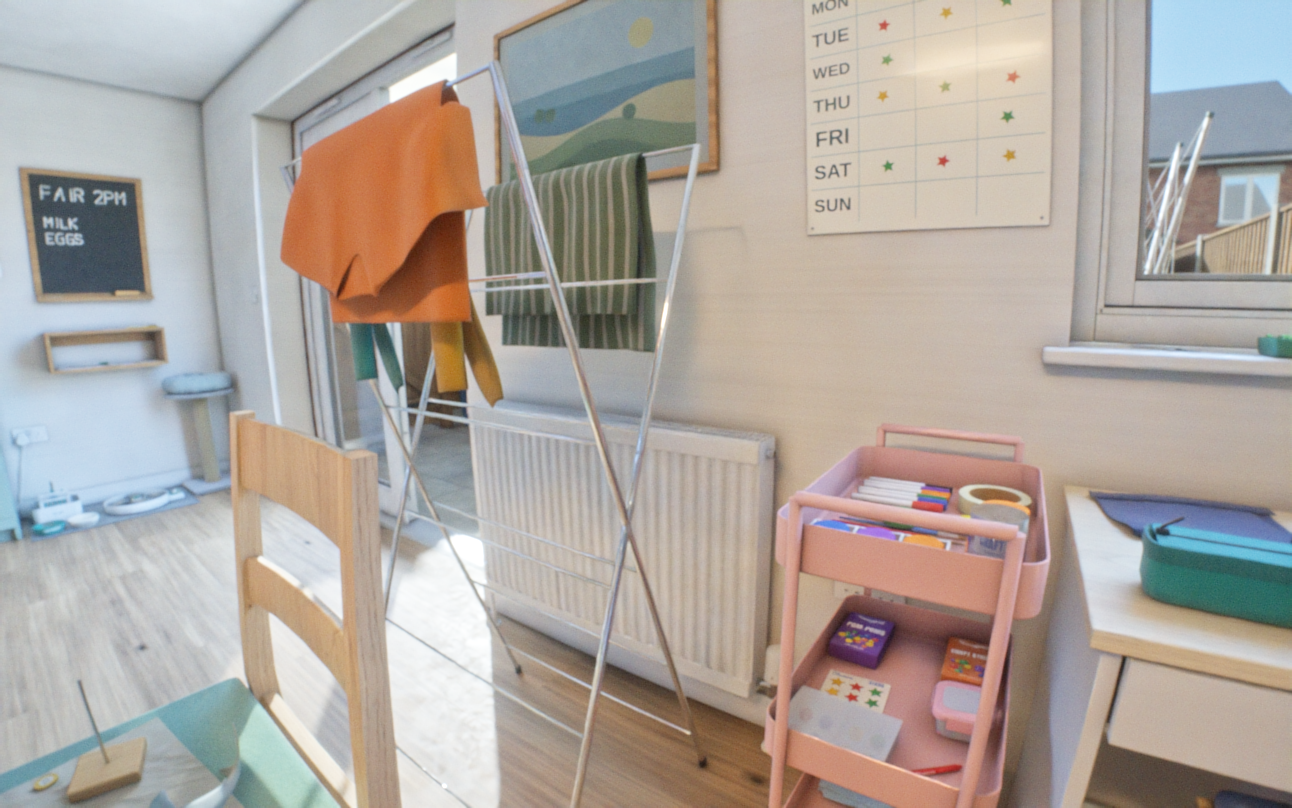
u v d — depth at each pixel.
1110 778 0.855
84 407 2.633
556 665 1.516
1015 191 0.828
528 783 1.092
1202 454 0.735
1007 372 0.884
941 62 0.854
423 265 0.715
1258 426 0.690
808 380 1.092
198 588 1.849
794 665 1.202
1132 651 0.430
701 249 1.181
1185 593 0.456
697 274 1.196
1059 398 0.843
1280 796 0.709
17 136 2.279
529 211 0.625
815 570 0.617
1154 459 0.774
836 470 0.845
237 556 0.732
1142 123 0.847
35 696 1.217
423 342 4.467
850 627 0.949
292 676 1.402
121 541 2.217
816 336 1.069
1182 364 0.708
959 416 0.939
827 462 1.094
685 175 1.170
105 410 2.716
